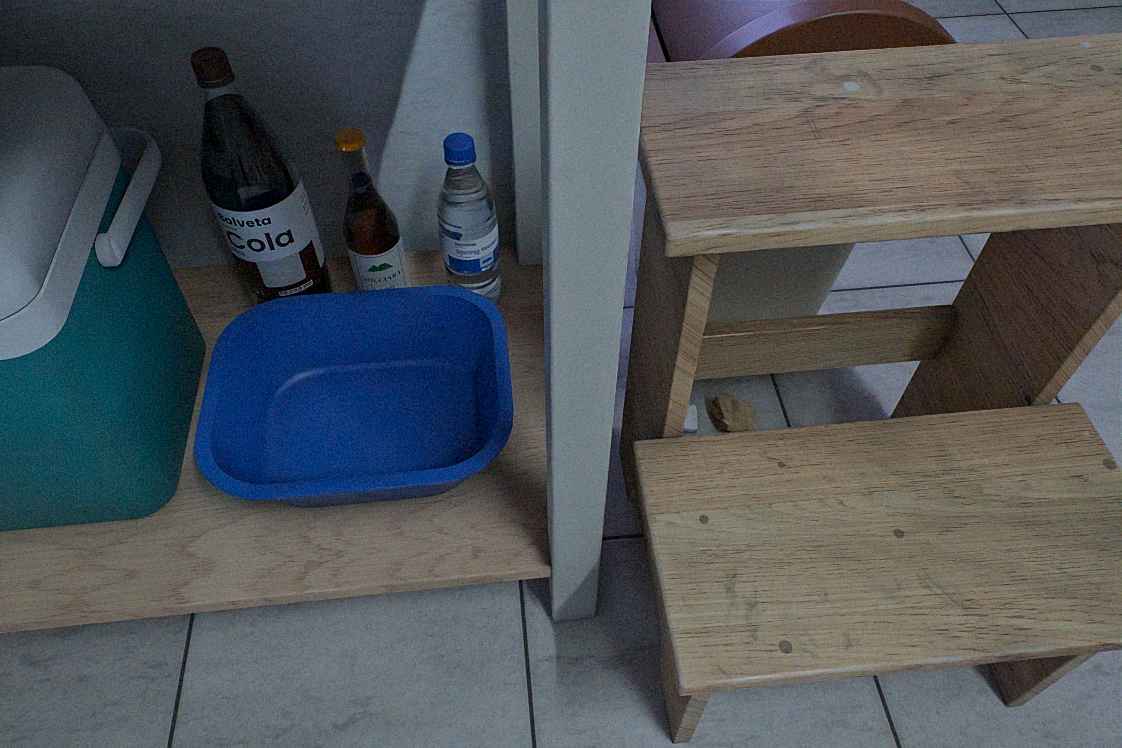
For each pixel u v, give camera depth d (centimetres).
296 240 86.3
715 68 61.3
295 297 87.5
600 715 80.9
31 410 65.6
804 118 57.4
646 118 57.5
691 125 57.0
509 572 77.4
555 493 65.7
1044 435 71.1
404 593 88.7
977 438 70.9
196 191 96.8
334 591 76.5
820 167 54.1
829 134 56.3
